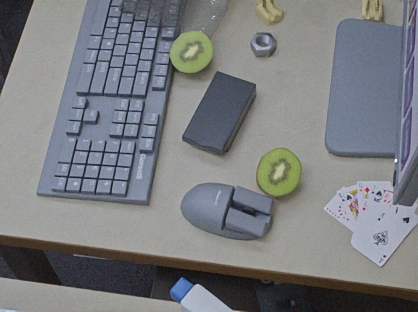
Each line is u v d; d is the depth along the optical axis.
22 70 1.087
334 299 1.445
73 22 1.125
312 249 0.934
